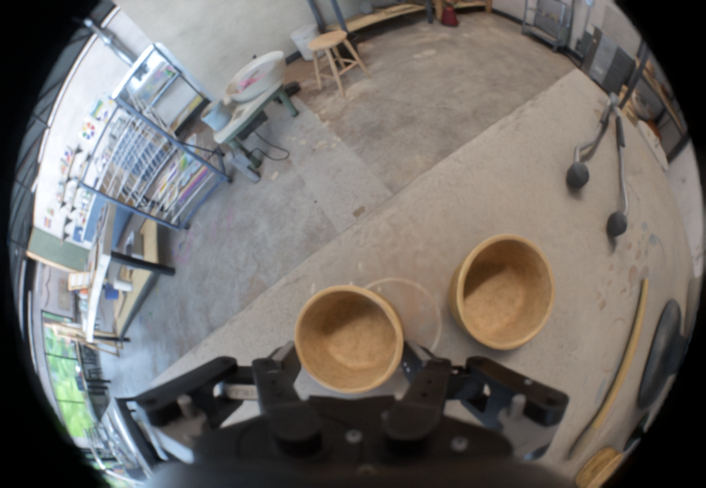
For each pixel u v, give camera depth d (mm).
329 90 1508
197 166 1248
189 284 1352
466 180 156
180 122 1900
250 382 74
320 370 113
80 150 970
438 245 149
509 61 1177
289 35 1581
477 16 1523
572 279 110
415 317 140
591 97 131
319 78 1425
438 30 1511
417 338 136
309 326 127
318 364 117
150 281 1276
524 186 141
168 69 1394
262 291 1153
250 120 1126
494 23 1414
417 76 1326
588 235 112
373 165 1185
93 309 816
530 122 152
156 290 1498
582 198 120
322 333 142
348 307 147
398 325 103
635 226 87
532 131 150
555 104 148
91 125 955
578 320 99
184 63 1156
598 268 102
